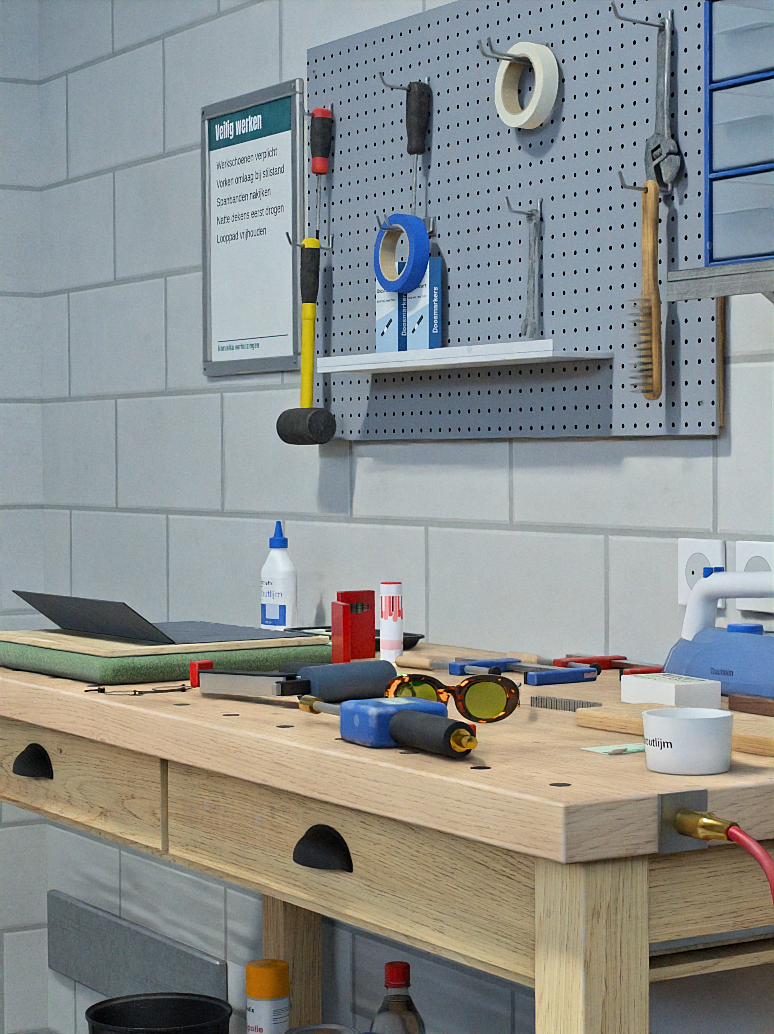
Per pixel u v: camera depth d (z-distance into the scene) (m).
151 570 4.092
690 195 2.708
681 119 2.720
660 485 2.807
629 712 2.226
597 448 2.918
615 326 2.841
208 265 3.848
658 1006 2.830
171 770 2.505
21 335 4.494
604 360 2.862
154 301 4.060
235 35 3.768
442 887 2.024
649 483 2.826
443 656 3.049
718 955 2.000
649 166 2.734
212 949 3.908
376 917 2.126
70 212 4.379
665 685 2.397
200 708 2.438
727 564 2.698
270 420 3.688
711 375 2.680
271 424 3.685
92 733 2.553
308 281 3.416
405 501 3.329
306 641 2.842
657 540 2.814
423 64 3.219
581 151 2.896
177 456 3.990
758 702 2.348
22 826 4.517
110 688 2.653
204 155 3.847
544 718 2.330
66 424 4.416
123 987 4.180
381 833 2.115
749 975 2.678
